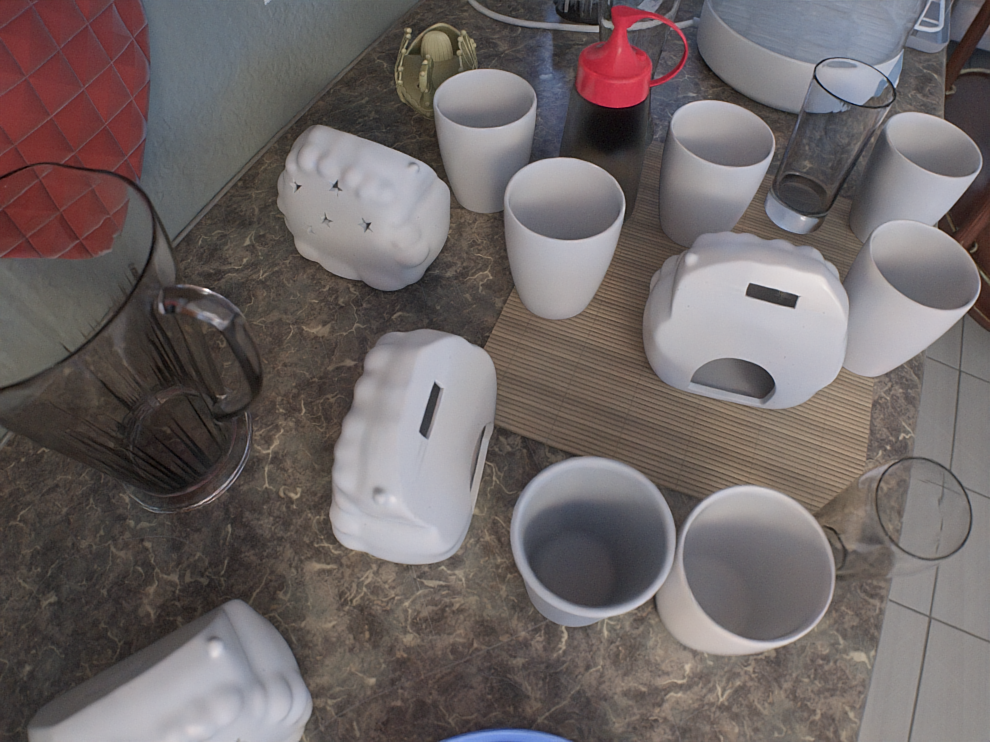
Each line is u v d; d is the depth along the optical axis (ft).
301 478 1.431
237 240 1.817
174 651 0.913
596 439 1.456
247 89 1.850
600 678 1.197
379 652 1.232
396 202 1.481
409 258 1.566
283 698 1.005
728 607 1.238
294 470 1.442
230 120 1.840
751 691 1.170
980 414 4.737
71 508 1.394
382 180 1.459
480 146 1.585
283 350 1.613
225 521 1.379
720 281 1.281
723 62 2.059
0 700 1.169
